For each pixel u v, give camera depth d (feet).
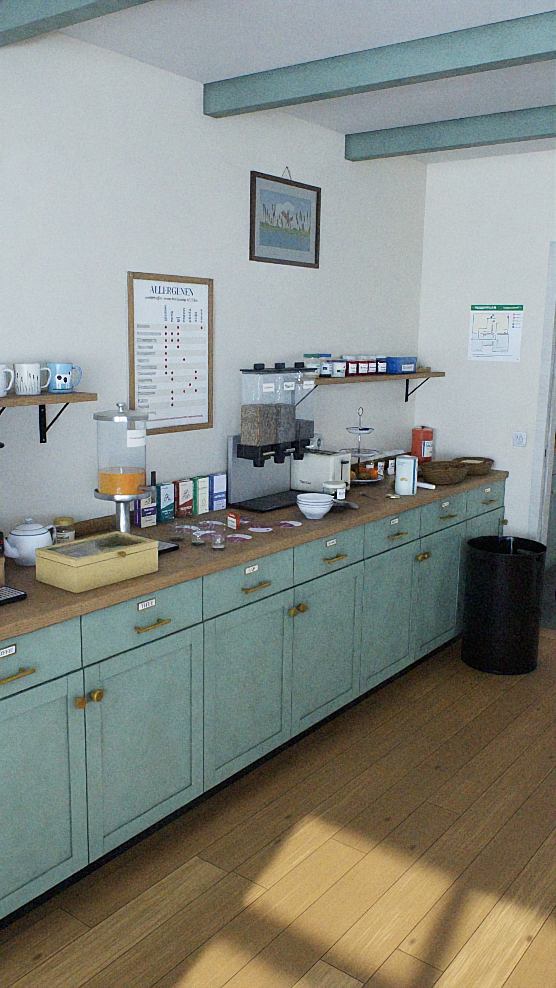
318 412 13.550
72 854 7.839
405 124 12.428
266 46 9.128
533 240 14.344
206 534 10.023
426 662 13.980
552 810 9.695
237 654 9.492
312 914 7.889
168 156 10.257
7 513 9.073
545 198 14.126
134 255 10.029
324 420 13.718
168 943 7.482
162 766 8.717
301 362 11.933
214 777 9.416
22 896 7.419
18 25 7.621
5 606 7.337
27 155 8.700
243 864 8.607
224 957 7.328
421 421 16.101
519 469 15.062
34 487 9.310
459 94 10.815
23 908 7.771
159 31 8.730
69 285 9.333
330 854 8.799
